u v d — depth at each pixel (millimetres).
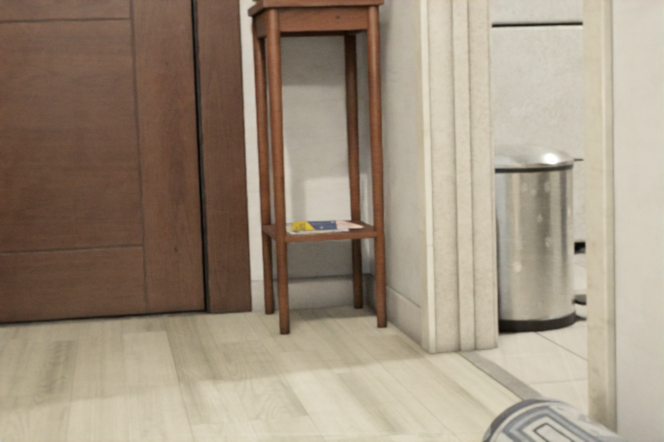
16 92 2806
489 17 2365
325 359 2381
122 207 2873
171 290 2911
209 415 1989
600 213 1517
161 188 2885
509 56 3636
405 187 2582
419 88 2367
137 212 2880
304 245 2958
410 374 2230
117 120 2852
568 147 3695
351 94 2873
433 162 2366
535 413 1490
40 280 2855
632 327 1474
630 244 1467
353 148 2886
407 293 2613
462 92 2351
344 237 2643
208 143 2878
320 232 2668
